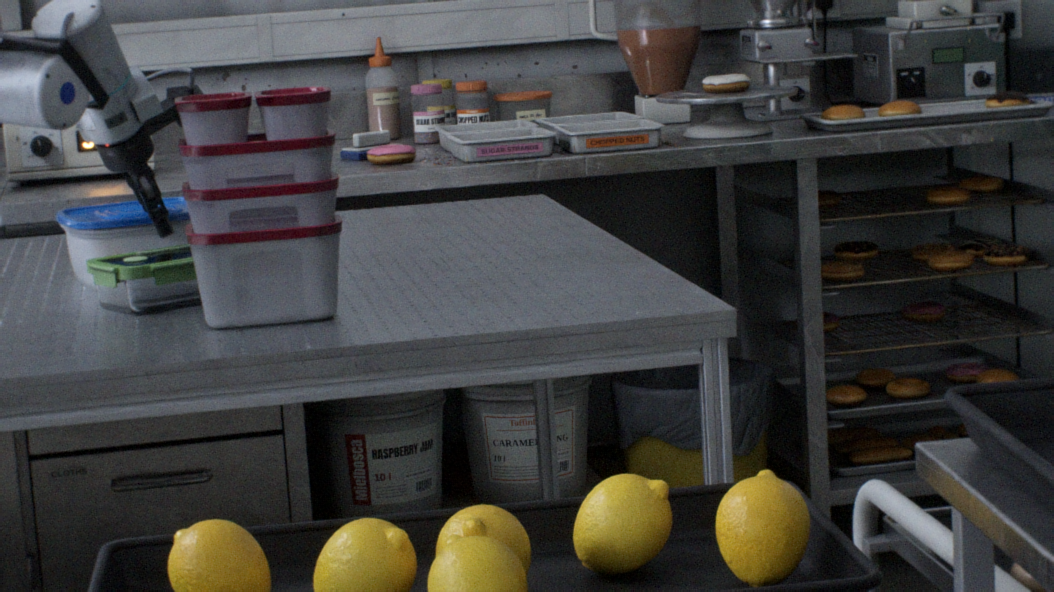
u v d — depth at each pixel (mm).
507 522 1454
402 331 2629
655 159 3991
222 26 4478
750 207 4804
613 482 1531
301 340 2612
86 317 2877
